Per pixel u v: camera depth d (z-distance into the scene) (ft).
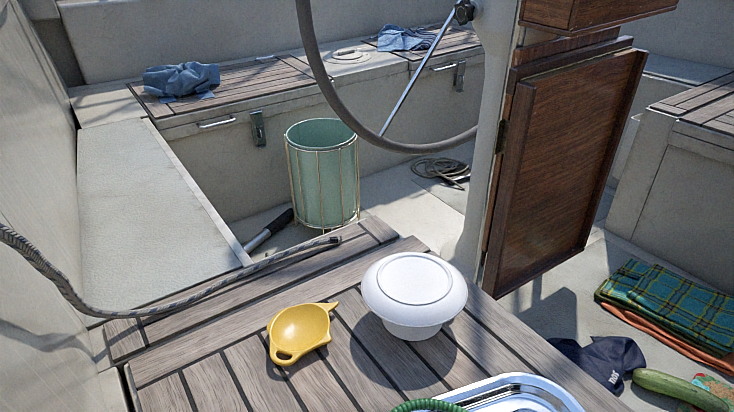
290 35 5.922
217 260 2.577
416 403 1.724
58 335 1.730
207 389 1.906
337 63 5.482
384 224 2.825
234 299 2.319
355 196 4.817
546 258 4.042
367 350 2.057
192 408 1.844
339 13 6.159
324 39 6.209
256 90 4.764
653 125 4.284
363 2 6.282
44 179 2.549
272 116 4.906
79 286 2.358
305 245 2.572
